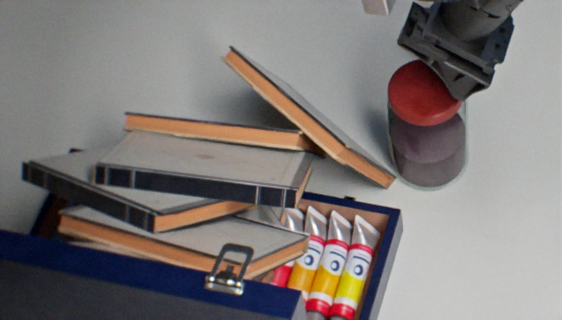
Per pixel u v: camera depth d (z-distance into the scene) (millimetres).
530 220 1323
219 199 1133
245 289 915
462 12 1094
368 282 1280
